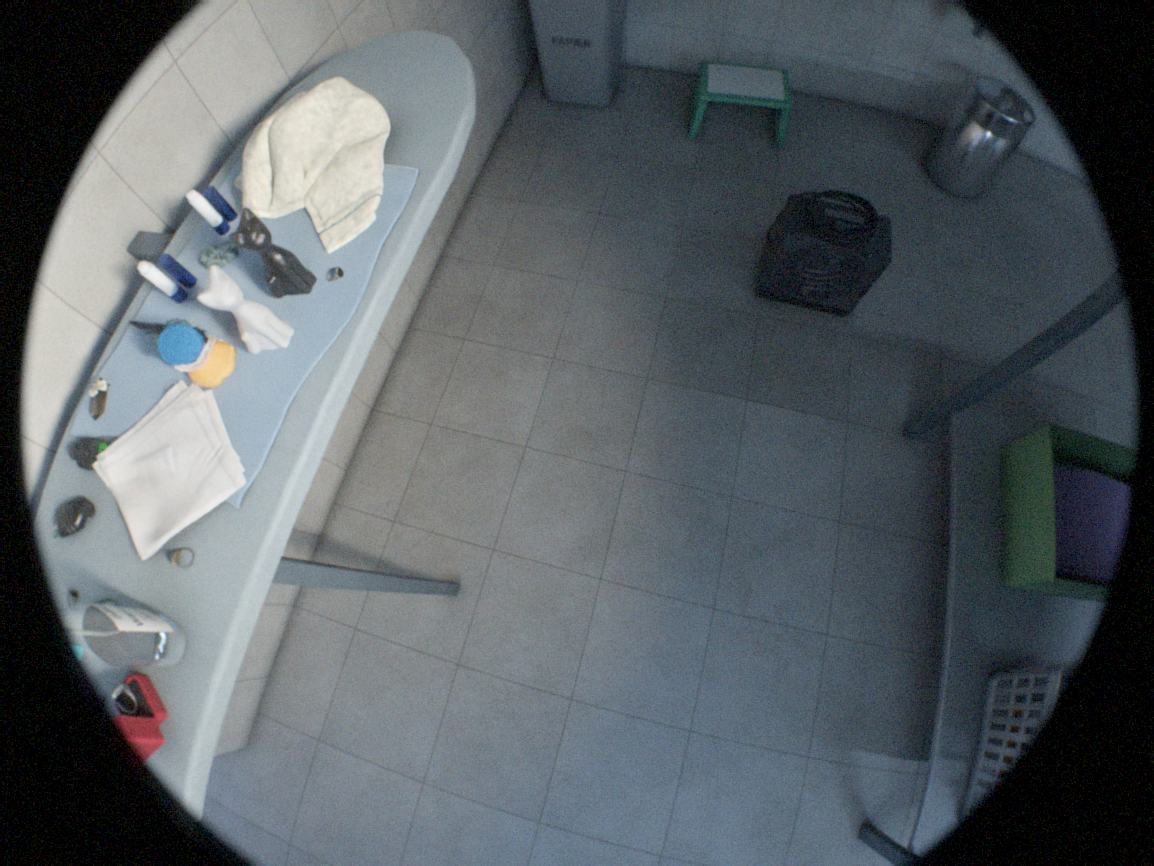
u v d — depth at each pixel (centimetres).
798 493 132.1
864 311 152.2
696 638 120.0
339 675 120.0
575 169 180.3
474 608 125.2
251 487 45.9
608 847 103.2
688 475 135.4
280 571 55.1
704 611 122.3
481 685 118.2
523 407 145.4
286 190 56.6
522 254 166.5
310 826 105.8
